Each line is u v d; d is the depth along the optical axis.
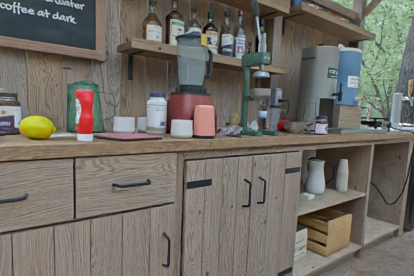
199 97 1.266
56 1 1.309
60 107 1.379
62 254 0.862
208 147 1.135
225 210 1.244
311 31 2.476
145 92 1.630
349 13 2.730
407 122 4.131
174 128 1.125
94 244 0.917
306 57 2.027
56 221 0.842
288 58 2.336
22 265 0.802
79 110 0.894
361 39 2.688
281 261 1.533
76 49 1.372
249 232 1.354
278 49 2.119
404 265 2.087
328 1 2.508
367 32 2.567
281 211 1.483
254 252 1.392
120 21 1.510
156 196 1.032
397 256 2.220
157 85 1.670
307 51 2.018
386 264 2.091
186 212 1.120
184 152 1.105
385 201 2.404
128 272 1.000
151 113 1.239
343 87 2.200
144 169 0.992
